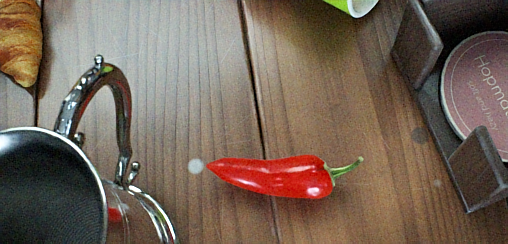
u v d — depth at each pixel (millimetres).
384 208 317
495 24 353
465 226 310
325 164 306
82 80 219
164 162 336
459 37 350
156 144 341
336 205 320
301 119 342
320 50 361
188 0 382
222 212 322
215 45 366
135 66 364
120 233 230
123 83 249
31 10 367
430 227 311
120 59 367
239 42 366
